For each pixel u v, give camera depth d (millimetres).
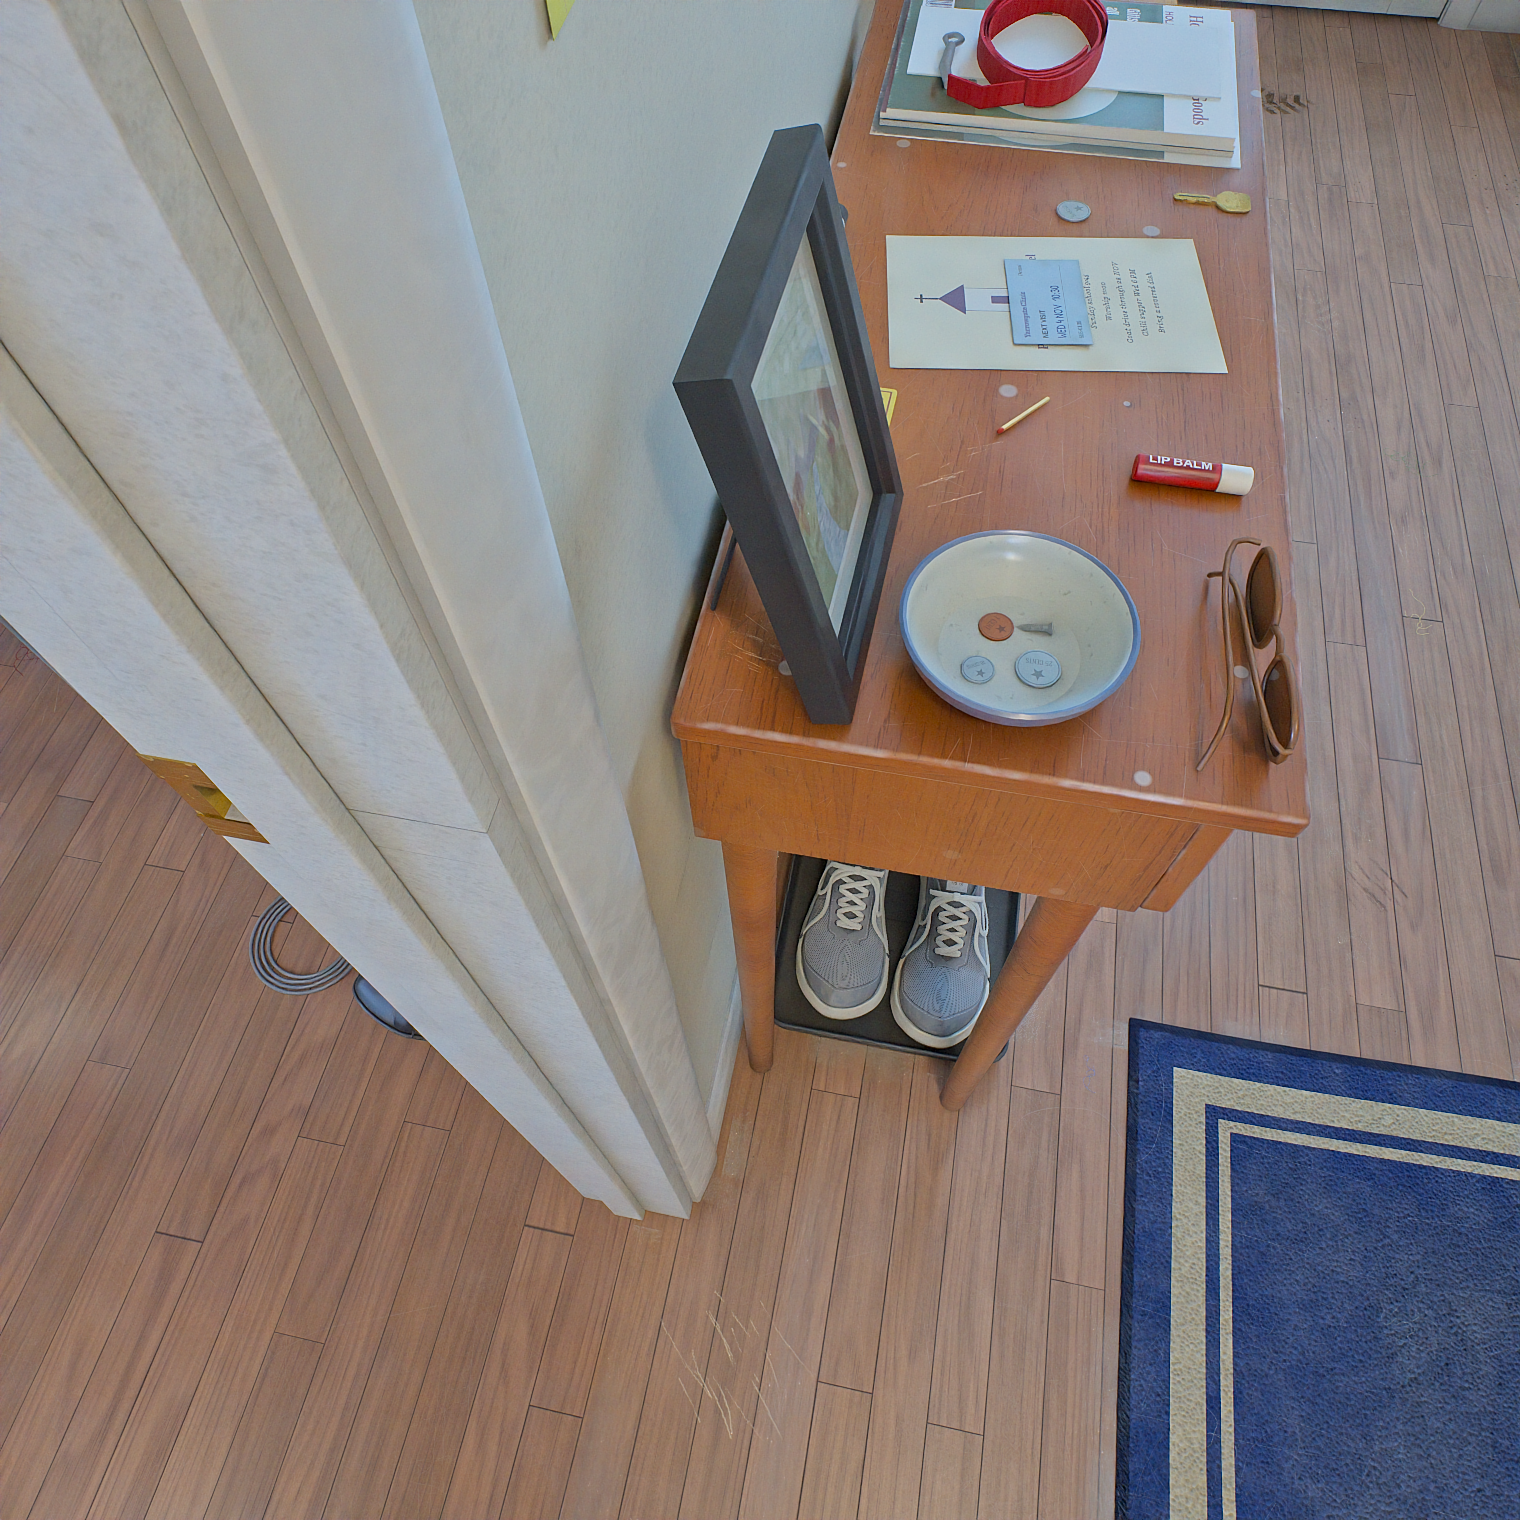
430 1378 1103
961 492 636
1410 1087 1230
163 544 253
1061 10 880
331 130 194
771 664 574
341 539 241
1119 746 545
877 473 587
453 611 290
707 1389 1094
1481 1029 1269
